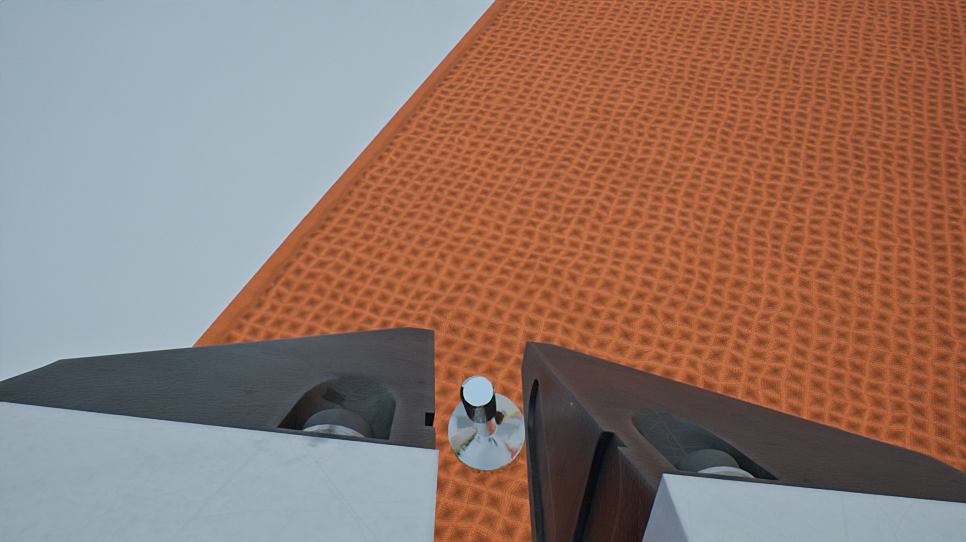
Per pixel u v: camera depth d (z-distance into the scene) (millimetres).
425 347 92
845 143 279
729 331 216
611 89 314
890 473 58
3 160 304
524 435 110
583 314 224
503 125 299
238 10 396
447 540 175
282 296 236
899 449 67
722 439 62
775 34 342
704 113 298
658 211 256
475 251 246
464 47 348
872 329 214
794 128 287
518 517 178
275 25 380
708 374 205
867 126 286
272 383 62
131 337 230
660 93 310
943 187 258
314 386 63
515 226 254
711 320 219
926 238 240
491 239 250
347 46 359
